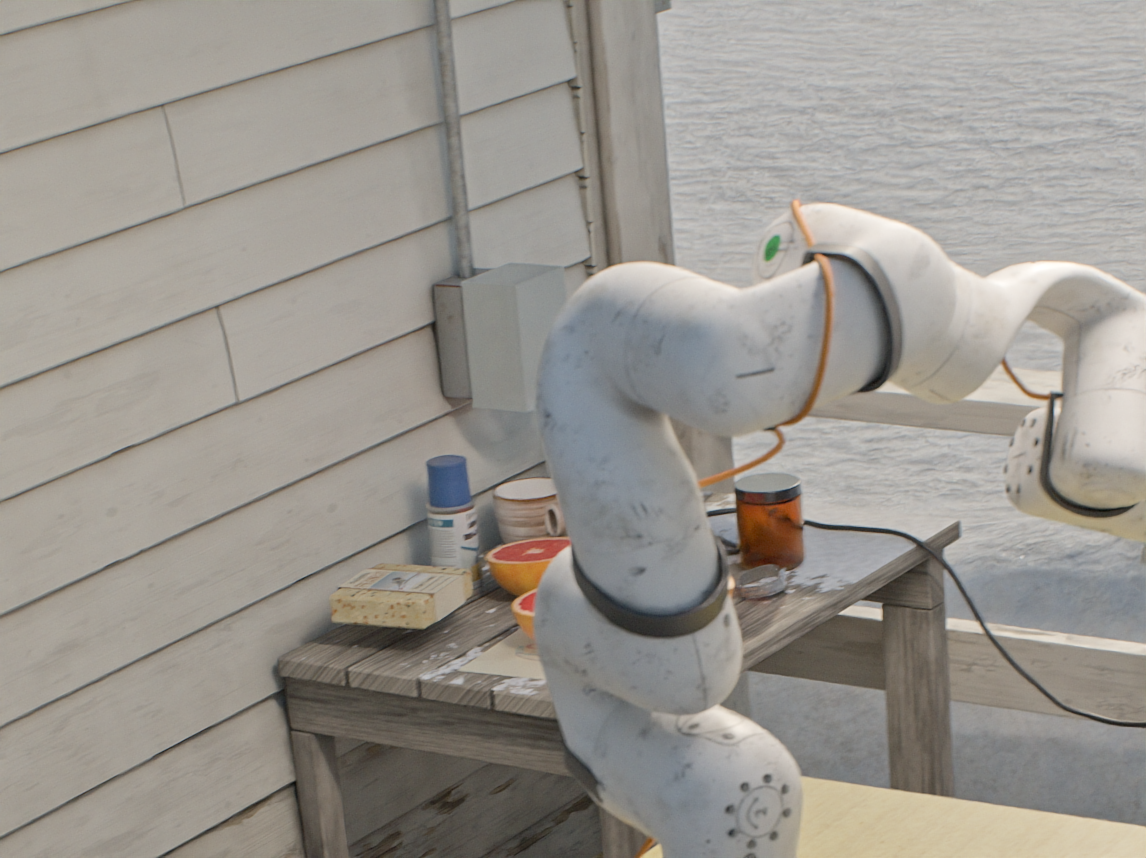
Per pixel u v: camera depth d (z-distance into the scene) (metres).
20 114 3.020
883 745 4.201
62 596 3.185
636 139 3.824
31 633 3.151
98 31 3.097
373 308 3.504
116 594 3.243
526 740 3.311
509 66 3.637
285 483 3.421
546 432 2.000
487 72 3.605
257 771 3.462
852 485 5.421
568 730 2.165
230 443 3.347
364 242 3.469
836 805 2.879
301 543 3.467
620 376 1.977
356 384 3.505
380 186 3.485
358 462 3.537
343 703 3.433
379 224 3.488
